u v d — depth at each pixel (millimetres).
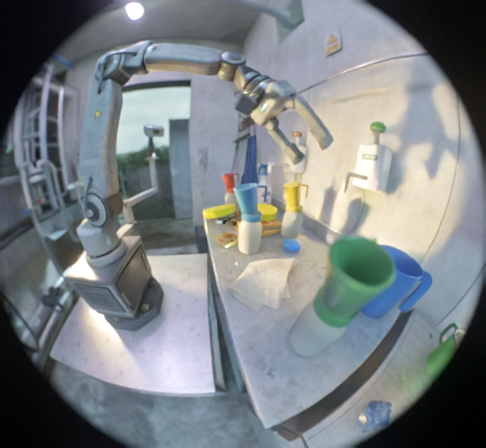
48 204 936
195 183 1493
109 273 223
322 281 306
